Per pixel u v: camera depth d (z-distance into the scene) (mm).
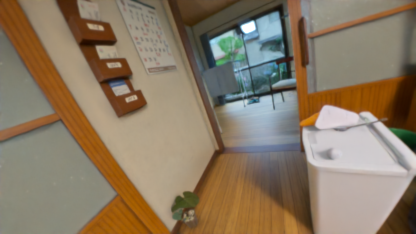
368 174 371
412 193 640
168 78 1075
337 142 504
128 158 700
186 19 2903
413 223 508
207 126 1574
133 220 636
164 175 906
